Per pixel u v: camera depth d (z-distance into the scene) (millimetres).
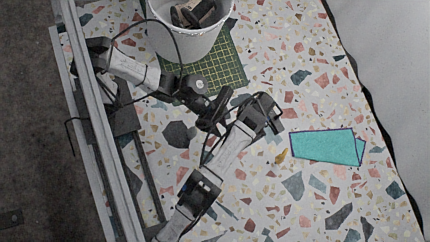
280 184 1840
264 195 1818
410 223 1830
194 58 1950
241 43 2046
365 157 1917
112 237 1704
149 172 1784
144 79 1526
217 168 1377
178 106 1914
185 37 1764
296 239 1767
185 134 1875
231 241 1741
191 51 1877
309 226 1790
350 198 1846
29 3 2818
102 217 1727
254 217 1783
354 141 1926
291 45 2069
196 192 1402
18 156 2481
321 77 2029
